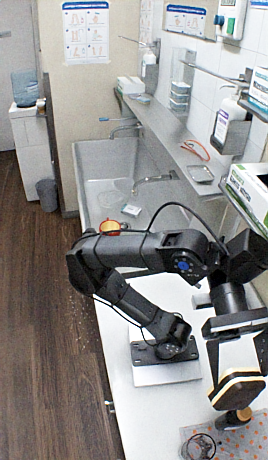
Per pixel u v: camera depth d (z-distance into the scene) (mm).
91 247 540
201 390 671
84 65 1700
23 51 2787
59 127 1968
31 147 2342
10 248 2259
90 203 1726
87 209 1677
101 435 1271
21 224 2485
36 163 2459
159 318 631
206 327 423
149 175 1619
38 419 1311
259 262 384
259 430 578
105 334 794
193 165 905
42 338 1688
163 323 626
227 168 922
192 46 980
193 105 1086
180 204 406
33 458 1149
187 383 686
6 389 1419
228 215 890
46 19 1434
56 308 1861
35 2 2424
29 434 1243
